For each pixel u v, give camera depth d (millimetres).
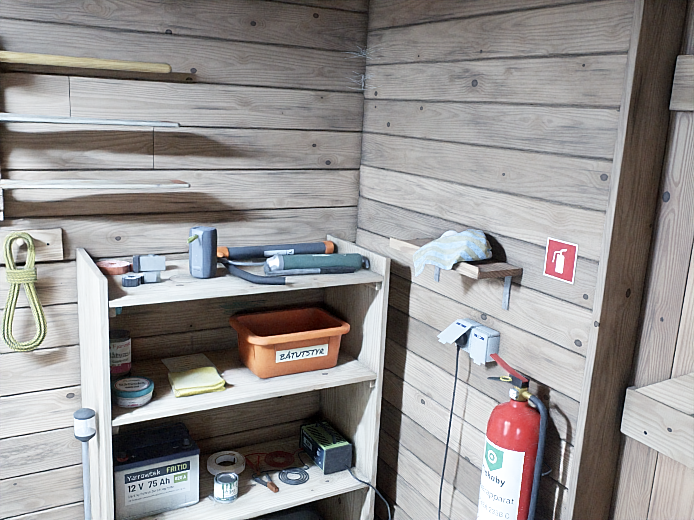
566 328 1693
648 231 1612
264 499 2204
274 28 2247
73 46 1963
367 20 2408
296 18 2277
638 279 1633
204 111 2192
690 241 1540
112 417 1857
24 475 2166
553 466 1763
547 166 1713
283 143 2351
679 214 1559
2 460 2117
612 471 1752
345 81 2418
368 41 2418
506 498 1715
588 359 1630
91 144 2045
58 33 1937
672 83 1540
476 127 1941
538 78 1721
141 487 2056
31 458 2160
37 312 2007
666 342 1610
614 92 1524
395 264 2358
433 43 2089
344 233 2553
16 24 1881
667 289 1599
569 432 1707
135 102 2081
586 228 1617
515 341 1857
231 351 2389
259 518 2645
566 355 1699
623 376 1687
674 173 1564
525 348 1825
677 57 1506
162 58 2092
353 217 2557
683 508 1599
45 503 2215
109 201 2106
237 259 2267
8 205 1969
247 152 2294
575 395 1681
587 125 1596
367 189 2490
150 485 2070
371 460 2330
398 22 2248
